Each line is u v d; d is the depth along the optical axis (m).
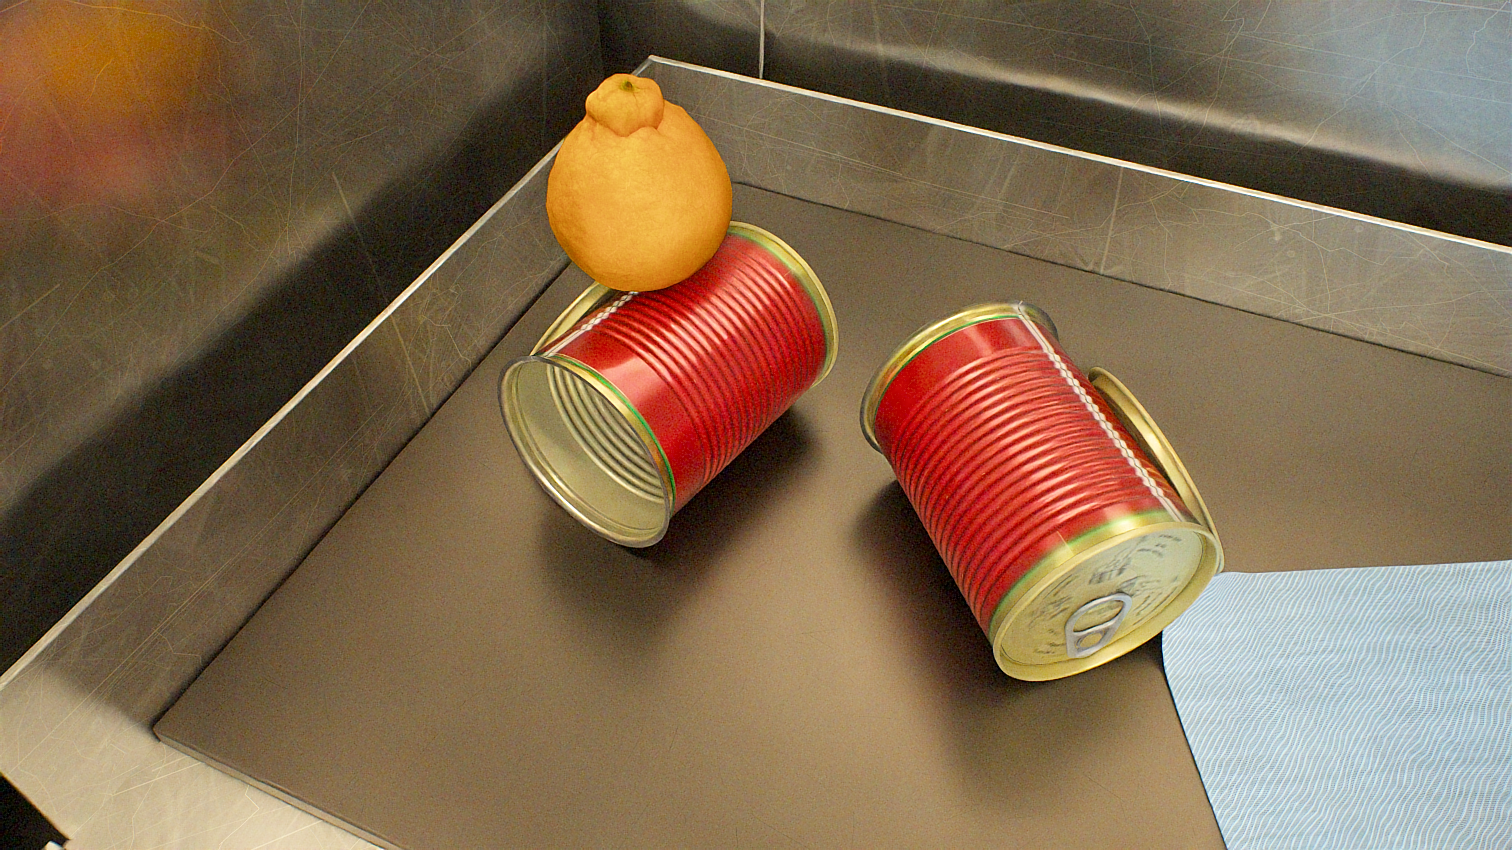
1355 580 0.441
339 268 0.466
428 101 0.489
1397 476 0.482
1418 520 0.465
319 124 0.430
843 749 0.388
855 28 0.581
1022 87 0.566
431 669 0.409
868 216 0.617
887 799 0.376
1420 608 0.432
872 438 0.459
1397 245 0.508
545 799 0.374
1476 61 0.475
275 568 0.432
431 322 0.481
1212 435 0.499
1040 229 0.578
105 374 0.371
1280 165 0.539
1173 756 0.388
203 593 0.398
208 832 0.376
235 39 0.381
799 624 0.425
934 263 0.586
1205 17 0.507
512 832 0.366
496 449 0.487
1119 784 0.380
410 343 0.471
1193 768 0.385
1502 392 0.521
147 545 0.367
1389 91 0.497
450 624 0.423
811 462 0.484
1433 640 0.421
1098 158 0.540
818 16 0.585
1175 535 0.367
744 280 0.442
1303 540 0.457
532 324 0.547
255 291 0.425
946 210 0.594
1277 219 0.523
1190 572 0.391
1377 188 0.528
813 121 0.590
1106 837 0.367
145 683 0.384
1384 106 0.502
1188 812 0.374
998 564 0.369
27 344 0.341
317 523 0.448
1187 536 0.370
